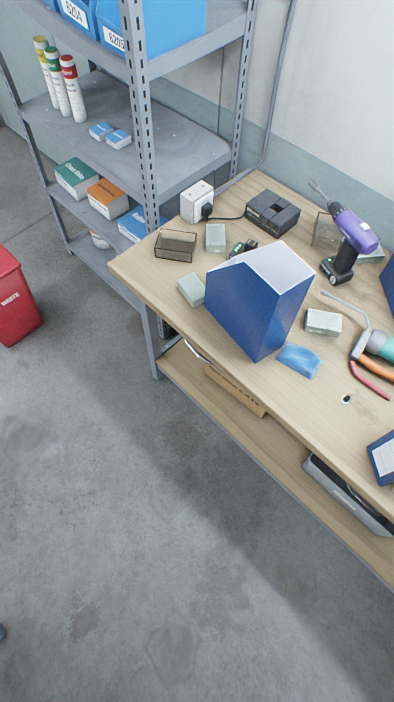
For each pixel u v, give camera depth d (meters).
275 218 1.226
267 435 1.606
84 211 1.874
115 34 0.919
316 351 1.060
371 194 1.178
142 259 1.230
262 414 1.599
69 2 0.984
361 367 1.035
